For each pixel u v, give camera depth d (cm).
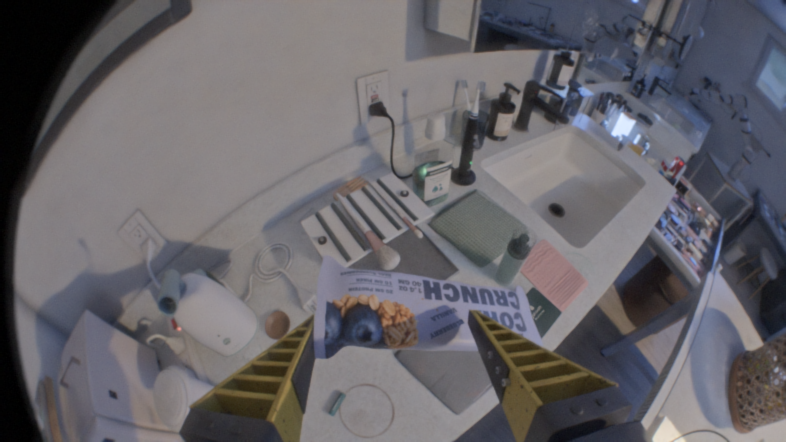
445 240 57.3
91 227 17.8
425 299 17.1
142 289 35.7
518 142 75.9
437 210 60.7
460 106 67.9
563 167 99.4
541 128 81.8
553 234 60.9
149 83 15.0
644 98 126.0
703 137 122.1
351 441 38.8
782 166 113.1
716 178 199.9
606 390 9.3
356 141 57.2
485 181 66.3
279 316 46.2
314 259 52.8
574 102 84.1
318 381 42.6
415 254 54.8
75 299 17.5
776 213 143.8
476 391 43.8
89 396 11.5
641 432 7.1
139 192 25.4
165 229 34.7
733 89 121.4
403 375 44.8
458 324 17.3
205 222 42.3
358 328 14.0
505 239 58.0
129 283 31.8
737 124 141.8
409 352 45.7
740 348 56.9
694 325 59.6
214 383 38.8
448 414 42.5
